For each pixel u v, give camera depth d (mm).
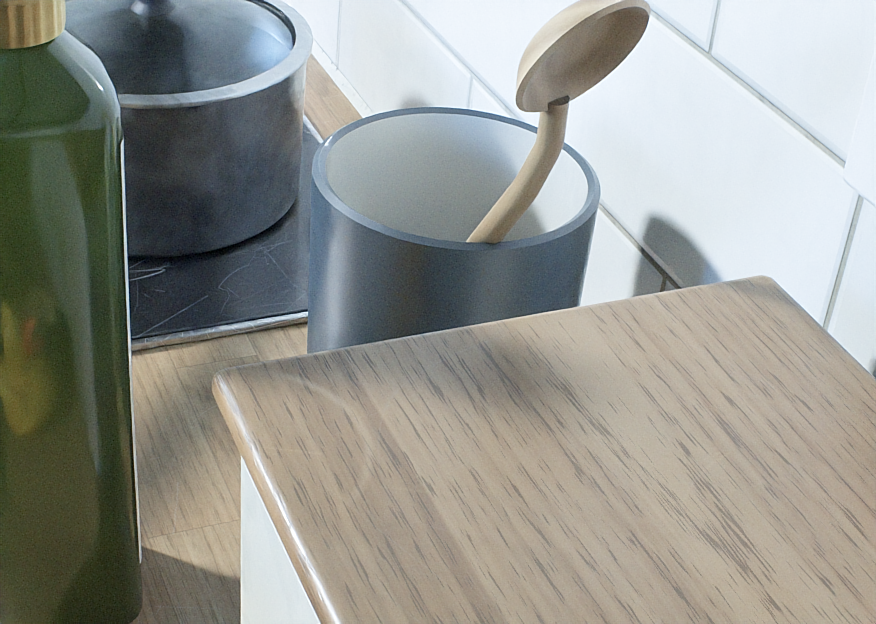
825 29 474
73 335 446
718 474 384
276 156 740
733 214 545
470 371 413
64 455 470
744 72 523
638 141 602
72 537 491
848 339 490
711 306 452
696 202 568
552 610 337
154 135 688
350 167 583
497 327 433
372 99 891
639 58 591
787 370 427
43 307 436
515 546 354
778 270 523
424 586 340
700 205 566
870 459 394
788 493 379
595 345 429
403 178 607
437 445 384
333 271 538
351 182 588
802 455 393
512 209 485
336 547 349
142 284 711
